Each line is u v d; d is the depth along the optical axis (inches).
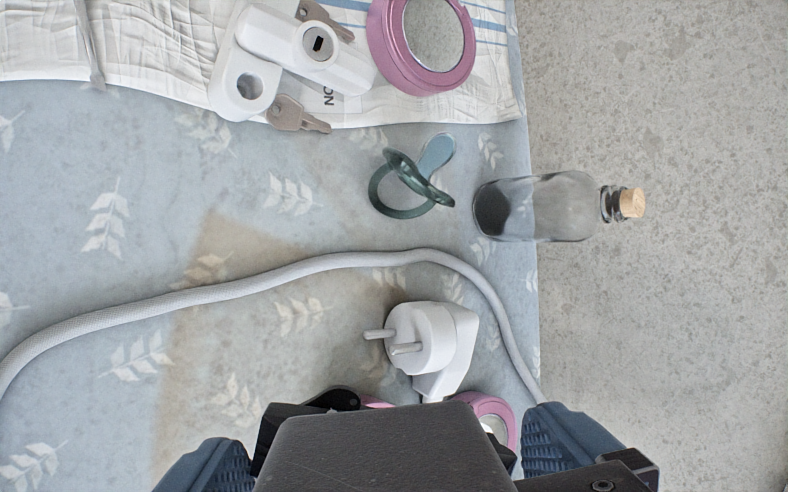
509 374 12.75
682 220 14.86
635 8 15.14
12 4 5.54
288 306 8.73
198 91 7.52
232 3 7.87
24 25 5.69
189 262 7.58
